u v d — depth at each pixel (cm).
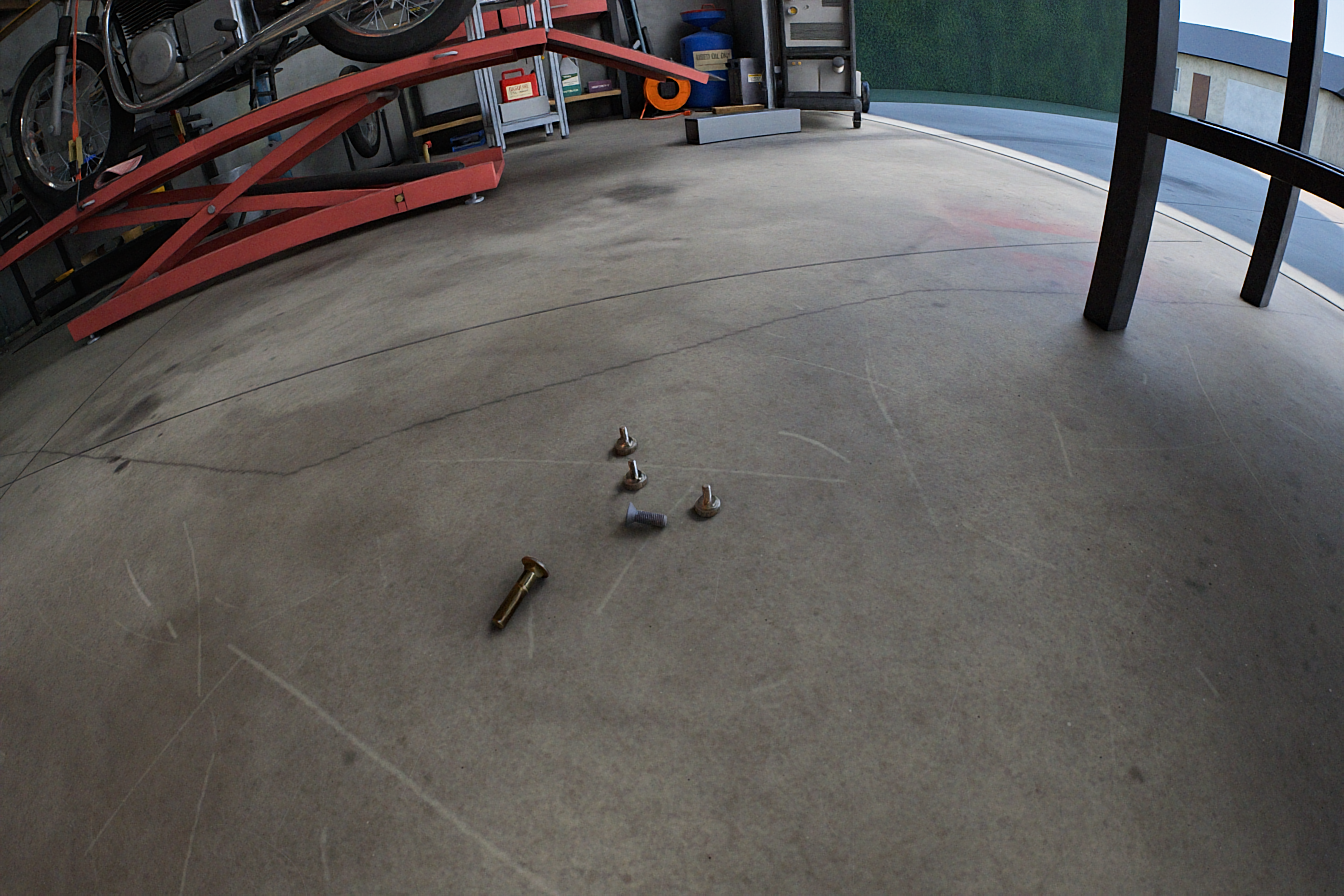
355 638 37.9
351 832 26.4
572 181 162.6
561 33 131.3
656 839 26.1
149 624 39.4
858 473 46.5
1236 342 58.6
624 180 153.3
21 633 38.1
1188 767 22.4
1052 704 28.2
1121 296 59.4
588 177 164.7
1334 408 44.4
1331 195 26.2
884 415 52.5
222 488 55.4
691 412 56.0
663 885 24.1
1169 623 30.1
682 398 58.1
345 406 66.1
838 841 24.8
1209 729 23.6
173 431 69.6
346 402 66.9
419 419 61.0
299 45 144.0
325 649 37.2
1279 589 29.1
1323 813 16.2
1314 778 18.1
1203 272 80.2
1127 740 25.0
